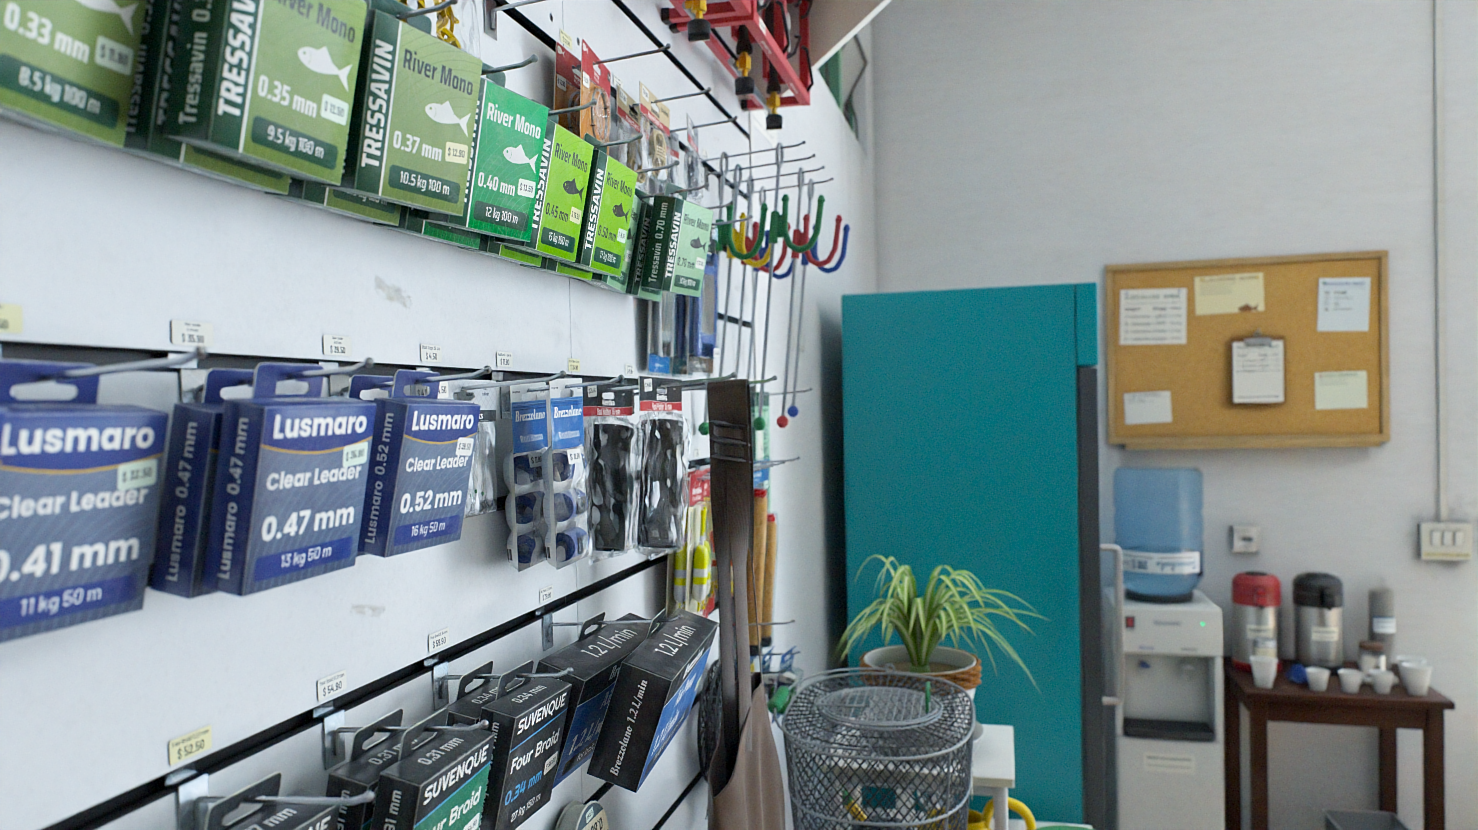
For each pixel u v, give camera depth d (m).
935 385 2.378
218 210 0.553
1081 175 3.428
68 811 0.459
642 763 0.810
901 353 2.398
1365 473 3.225
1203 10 3.317
